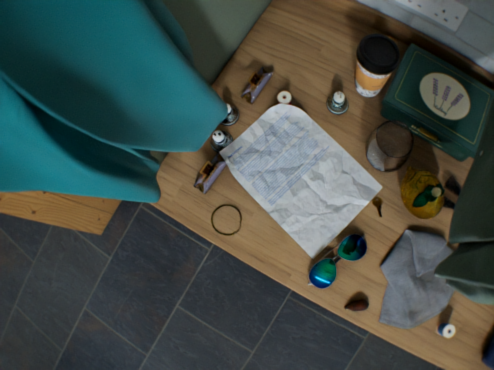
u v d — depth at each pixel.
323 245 0.765
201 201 0.814
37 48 0.282
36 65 0.283
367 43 0.689
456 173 0.761
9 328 1.741
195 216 0.808
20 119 0.319
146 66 0.444
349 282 0.743
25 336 1.721
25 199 1.149
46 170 0.459
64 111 0.319
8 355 1.707
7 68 0.242
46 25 0.284
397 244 0.738
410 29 0.782
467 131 0.694
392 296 0.724
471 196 0.495
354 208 0.772
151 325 1.669
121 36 0.375
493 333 0.669
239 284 1.668
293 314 1.612
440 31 0.738
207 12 0.678
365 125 0.808
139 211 1.791
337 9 0.867
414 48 0.745
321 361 1.551
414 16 0.748
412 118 0.718
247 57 0.875
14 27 0.247
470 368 0.664
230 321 1.636
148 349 1.645
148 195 0.676
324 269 0.732
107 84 0.407
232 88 0.861
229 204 0.805
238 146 0.828
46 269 1.787
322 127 0.818
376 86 0.756
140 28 0.381
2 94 0.282
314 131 0.817
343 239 0.740
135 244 1.760
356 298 0.734
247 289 1.659
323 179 0.793
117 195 0.593
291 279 0.758
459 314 0.696
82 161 0.448
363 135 0.804
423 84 0.725
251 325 1.622
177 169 0.835
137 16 0.365
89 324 1.700
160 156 0.825
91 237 1.794
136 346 1.654
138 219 1.784
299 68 0.854
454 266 0.425
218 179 0.819
